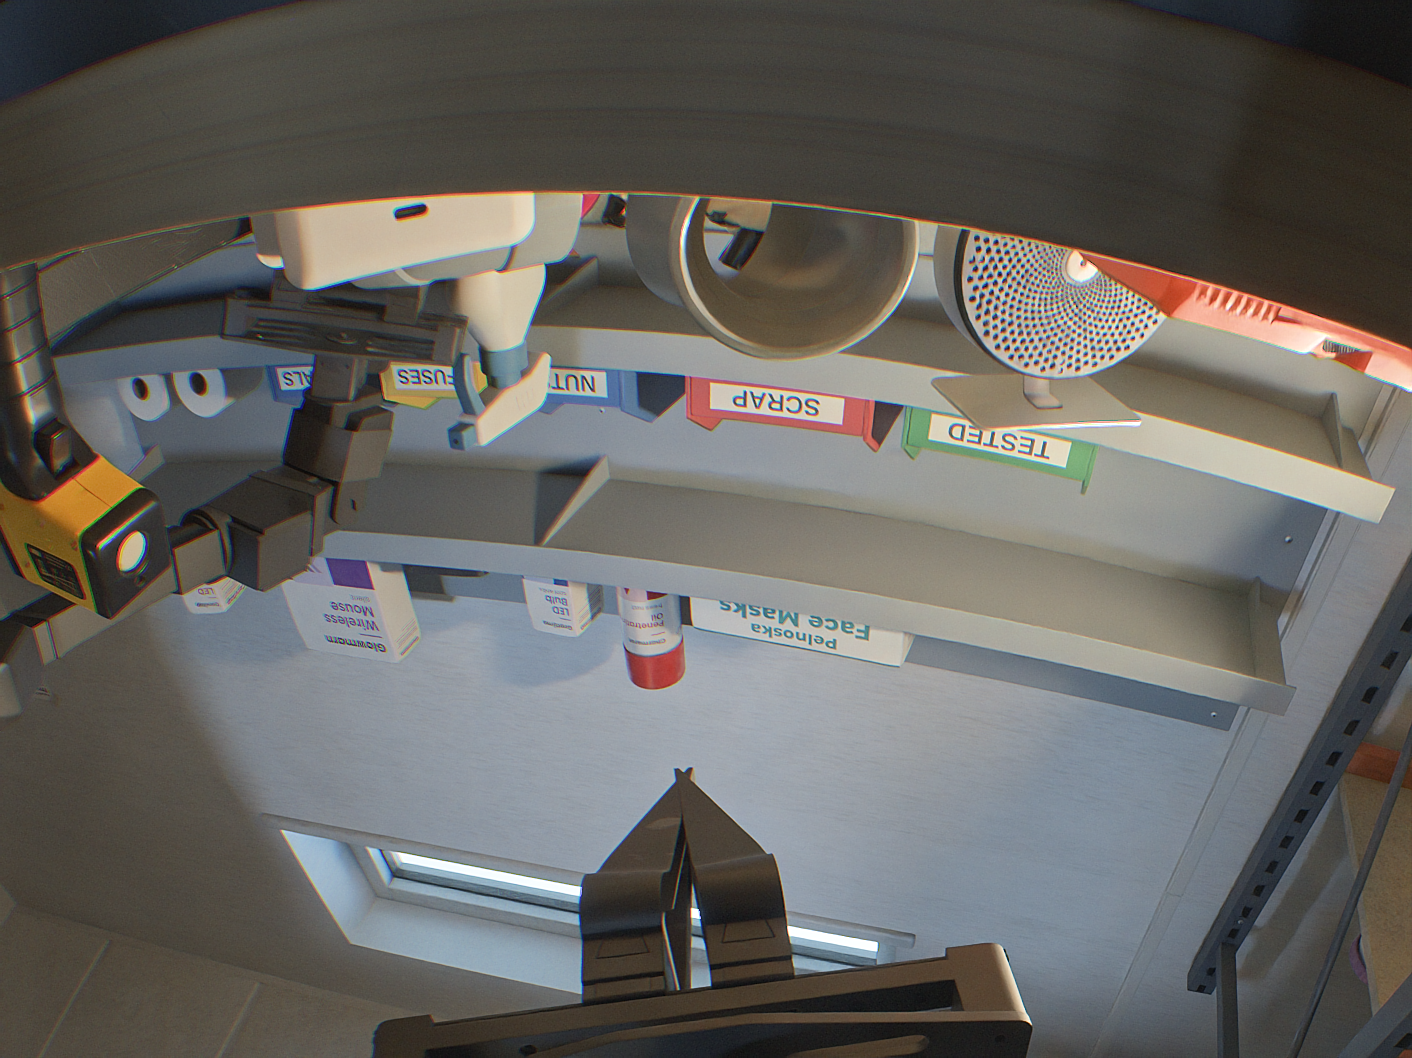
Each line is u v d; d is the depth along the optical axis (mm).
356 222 130
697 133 97
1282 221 111
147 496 213
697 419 618
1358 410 741
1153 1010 1580
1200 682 804
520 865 1309
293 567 375
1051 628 765
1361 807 1039
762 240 248
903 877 1323
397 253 143
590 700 1053
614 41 82
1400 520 843
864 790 1183
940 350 646
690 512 785
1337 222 110
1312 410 745
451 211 145
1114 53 91
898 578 789
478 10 73
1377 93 93
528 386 502
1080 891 1334
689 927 239
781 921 206
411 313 353
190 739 1062
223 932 1521
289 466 380
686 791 238
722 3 81
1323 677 1010
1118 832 1232
